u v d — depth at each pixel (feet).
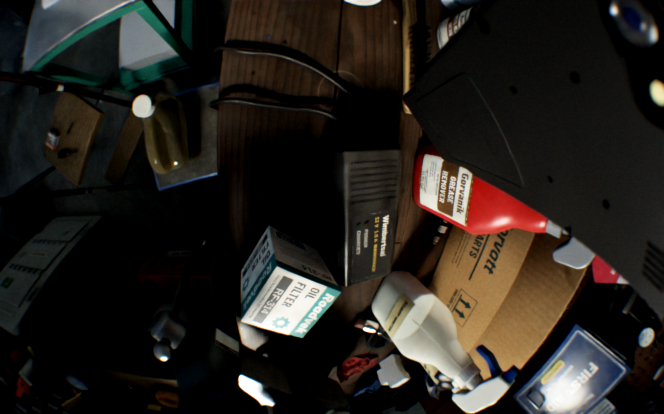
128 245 3.364
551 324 0.511
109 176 2.294
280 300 0.692
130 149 2.312
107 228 3.136
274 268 0.650
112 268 2.576
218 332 0.752
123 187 2.569
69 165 1.433
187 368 0.594
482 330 0.932
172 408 1.280
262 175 0.861
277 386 0.843
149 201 3.337
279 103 0.787
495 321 0.863
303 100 0.809
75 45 1.610
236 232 0.904
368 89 0.865
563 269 0.537
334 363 1.357
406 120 0.966
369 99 0.882
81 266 2.629
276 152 0.848
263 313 0.691
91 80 1.306
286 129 0.829
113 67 2.255
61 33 0.427
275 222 0.942
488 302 0.946
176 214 3.589
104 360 1.083
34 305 0.904
